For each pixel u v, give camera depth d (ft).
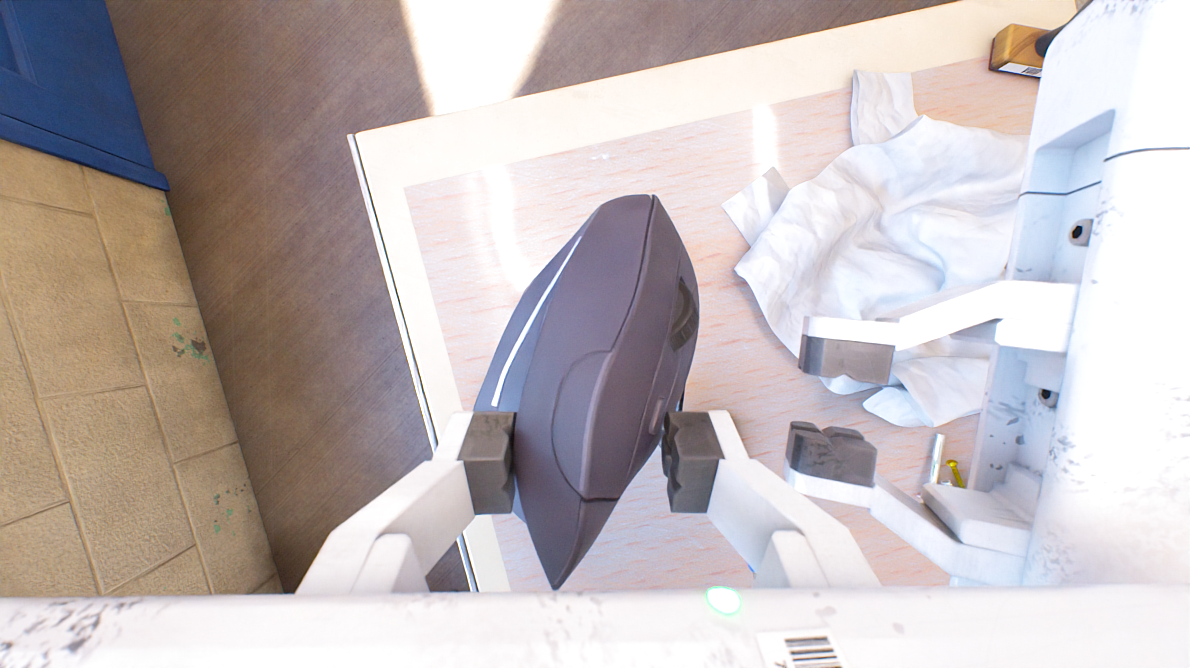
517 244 1.084
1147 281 0.244
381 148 1.056
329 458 4.027
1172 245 0.239
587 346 0.286
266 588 3.863
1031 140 0.335
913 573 1.187
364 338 4.001
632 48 4.039
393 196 1.062
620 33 4.027
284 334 3.956
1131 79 0.250
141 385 3.228
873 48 1.120
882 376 0.316
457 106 3.965
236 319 3.925
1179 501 0.245
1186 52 0.233
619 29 4.025
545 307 0.421
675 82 1.093
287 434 3.995
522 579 1.120
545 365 0.296
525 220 1.082
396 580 0.204
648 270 0.306
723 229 1.114
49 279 2.809
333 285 3.964
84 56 3.418
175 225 3.859
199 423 3.613
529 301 0.444
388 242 1.066
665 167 1.098
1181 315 0.239
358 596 0.178
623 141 1.089
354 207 3.947
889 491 0.327
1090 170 0.304
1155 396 0.245
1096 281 0.259
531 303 0.441
